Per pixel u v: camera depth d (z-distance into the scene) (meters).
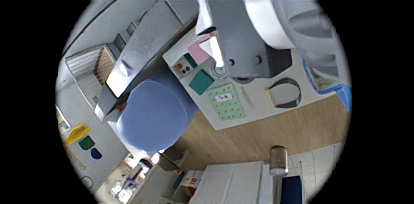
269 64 0.077
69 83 1.853
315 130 1.251
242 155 1.955
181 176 3.063
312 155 1.434
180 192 2.586
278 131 1.470
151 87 0.721
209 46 0.133
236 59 0.100
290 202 1.188
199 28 0.135
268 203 1.220
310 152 1.423
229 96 0.617
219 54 0.119
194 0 0.404
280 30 0.056
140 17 1.925
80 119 1.935
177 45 0.592
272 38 0.064
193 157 2.567
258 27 0.063
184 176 2.848
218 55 0.121
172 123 0.693
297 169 1.673
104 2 1.055
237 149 1.921
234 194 1.599
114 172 5.724
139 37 0.576
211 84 0.607
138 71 0.702
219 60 0.123
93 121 2.137
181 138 2.345
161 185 2.741
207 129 1.934
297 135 1.387
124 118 0.613
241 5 0.073
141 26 0.539
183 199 2.558
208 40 0.130
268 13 0.053
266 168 1.686
